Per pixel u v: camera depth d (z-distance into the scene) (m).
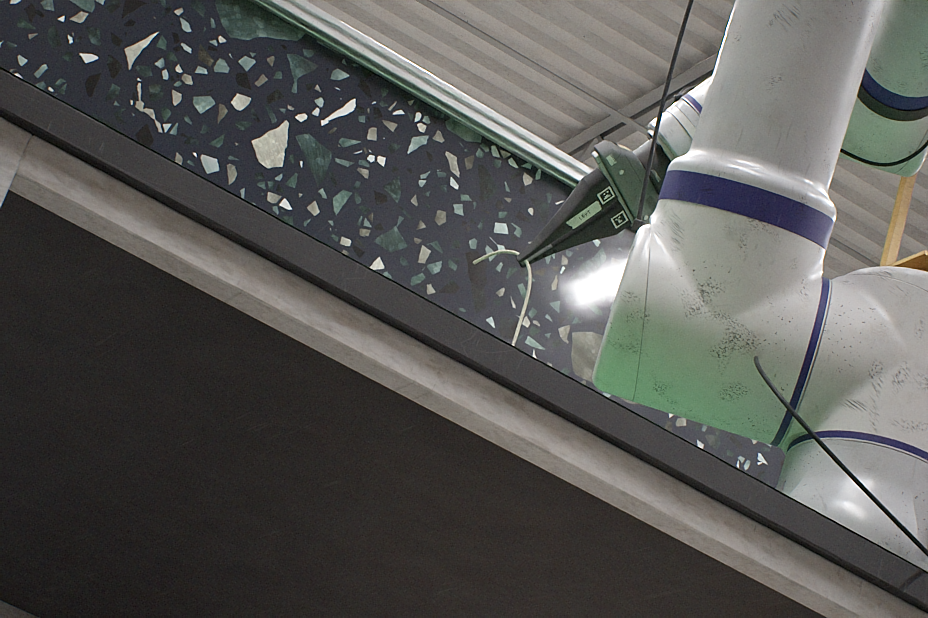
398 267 3.167
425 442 1.823
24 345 1.902
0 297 1.818
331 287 1.605
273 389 1.819
